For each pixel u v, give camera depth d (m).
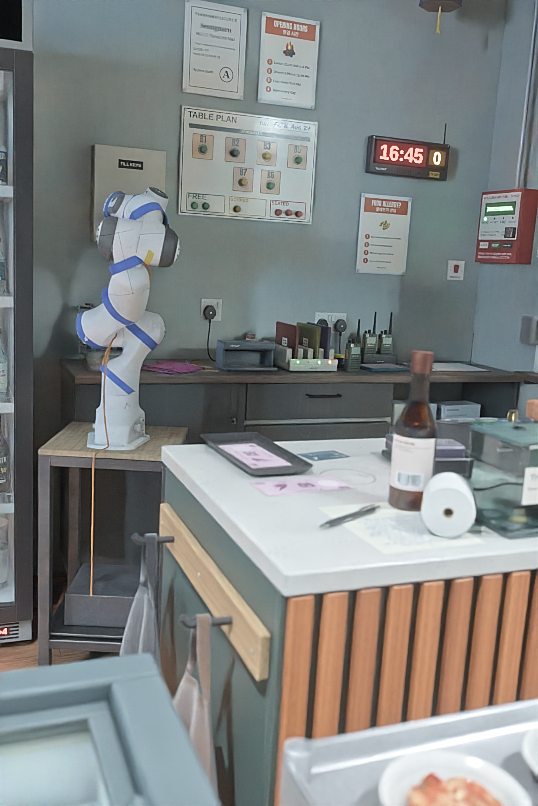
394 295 3.424
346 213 3.269
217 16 2.918
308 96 3.102
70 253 2.902
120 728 0.723
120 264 2.062
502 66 3.384
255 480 1.275
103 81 2.830
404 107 3.273
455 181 3.426
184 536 1.263
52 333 2.933
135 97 2.880
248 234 3.134
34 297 2.885
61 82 2.780
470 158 3.431
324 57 3.108
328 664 0.950
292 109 3.102
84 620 2.369
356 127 3.213
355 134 3.217
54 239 2.872
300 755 0.639
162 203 2.473
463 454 1.345
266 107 3.062
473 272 3.548
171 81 2.915
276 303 3.233
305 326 3.070
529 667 1.072
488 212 3.359
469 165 3.436
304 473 1.334
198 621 1.018
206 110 2.969
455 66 3.321
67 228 2.881
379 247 3.340
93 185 2.821
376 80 3.205
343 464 1.408
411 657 1.009
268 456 1.406
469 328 3.597
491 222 3.342
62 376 2.934
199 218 3.050
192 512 1.275
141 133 2.912
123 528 2.760
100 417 2.288
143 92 2.887
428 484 1.112
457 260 3.506
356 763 0.681
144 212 2.092
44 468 2.211
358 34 3.141
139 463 2.212
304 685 0.943
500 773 0.636
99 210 2.831
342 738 0.679
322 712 0.960
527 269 3.252
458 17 3.283
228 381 2.774
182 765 0.654
